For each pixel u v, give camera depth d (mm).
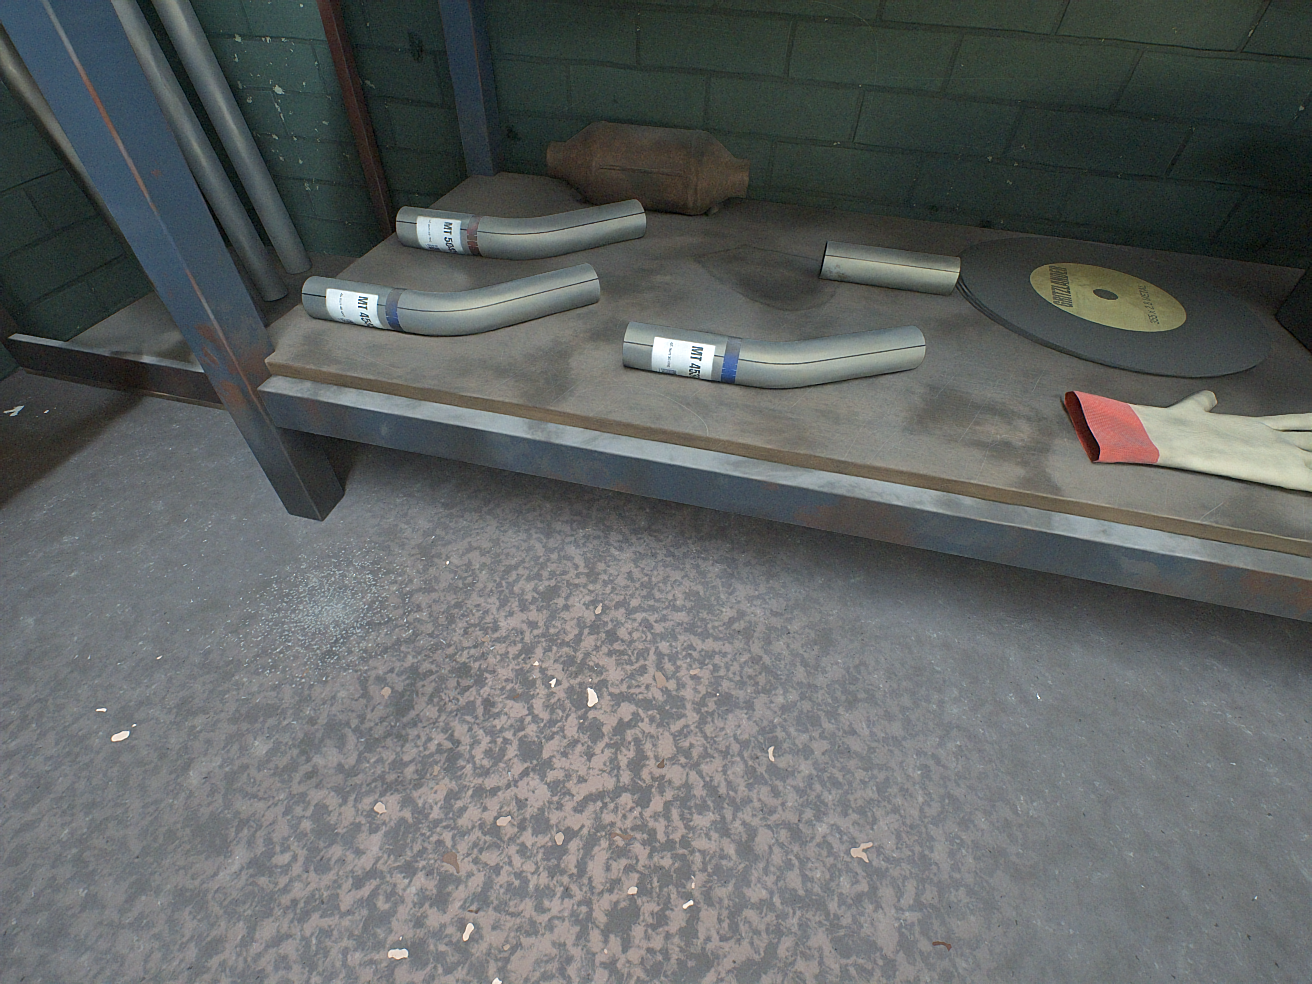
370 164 1059
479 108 929
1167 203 865
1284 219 844
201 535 720
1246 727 588
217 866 480
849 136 901
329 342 630
